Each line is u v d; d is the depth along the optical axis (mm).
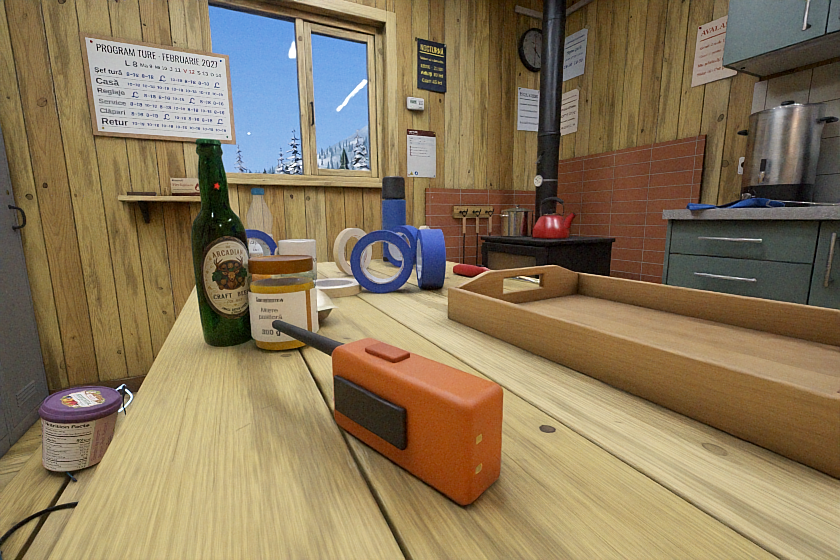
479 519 178
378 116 2402
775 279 1322
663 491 195
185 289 2006
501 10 2598
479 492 187
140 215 1876
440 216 2588
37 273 1737
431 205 2546
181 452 231
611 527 173
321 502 190
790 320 406
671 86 2115
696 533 169
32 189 1690
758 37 1511
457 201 2630
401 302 630
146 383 329
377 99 2384
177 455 228
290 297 393
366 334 460
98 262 1830
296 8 2105
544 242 1889
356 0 2178
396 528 175
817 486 197
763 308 425
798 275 1267
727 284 1453
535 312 383
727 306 455
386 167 2443
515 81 2729
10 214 1615
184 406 288
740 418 237
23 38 1611
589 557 158
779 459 219
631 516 179
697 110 2009
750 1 1525
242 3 1999
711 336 412
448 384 193
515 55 2697
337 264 894
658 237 2222
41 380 1744
